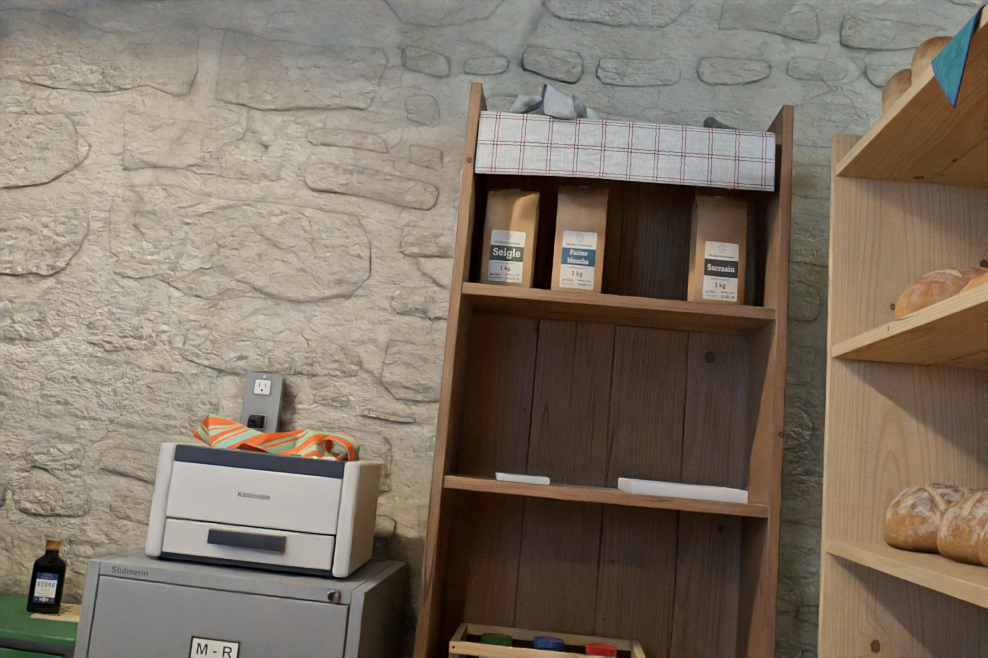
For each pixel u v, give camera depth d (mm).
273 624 1946
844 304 2091
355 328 2664
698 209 2445
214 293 2702
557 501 2512
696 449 2523
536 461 2537
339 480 2109
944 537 1607
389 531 2535
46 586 2332
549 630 2443
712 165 2347
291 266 2708
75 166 2807
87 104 2851
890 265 2104
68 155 2812
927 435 2022
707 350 2578
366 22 2863
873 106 2729
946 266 2097
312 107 2804
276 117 2810
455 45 2835
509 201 2443
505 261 2407
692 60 2788
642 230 2658
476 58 2816
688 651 2415
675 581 2455
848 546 1834
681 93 2767
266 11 2884
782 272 2289
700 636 2422
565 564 2476
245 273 2711
